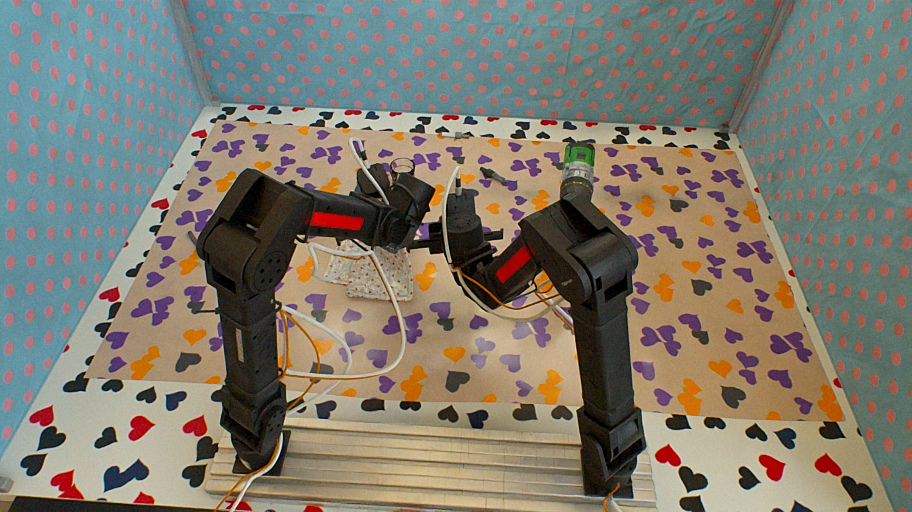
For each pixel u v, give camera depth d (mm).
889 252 945
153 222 1275
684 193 1374
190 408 992
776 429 990
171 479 913
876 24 1006
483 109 1540
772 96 1350
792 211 1239
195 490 903
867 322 988
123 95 1197
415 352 1073
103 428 965
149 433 961
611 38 1381
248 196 699
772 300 1171
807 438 981
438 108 1546
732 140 1513
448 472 889
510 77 1469
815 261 1147
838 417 1006
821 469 946
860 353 1001
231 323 712
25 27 927
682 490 919
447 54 1433
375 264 865
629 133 1522
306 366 1049
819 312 1125
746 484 928
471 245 921
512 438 927
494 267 844
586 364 751
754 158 1420
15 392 950
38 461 926
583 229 731
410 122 1532
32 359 984
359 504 879
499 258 822
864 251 1006
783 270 1225
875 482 934
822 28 1166
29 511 879
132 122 1235
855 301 1022
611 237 685
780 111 1311
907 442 884
